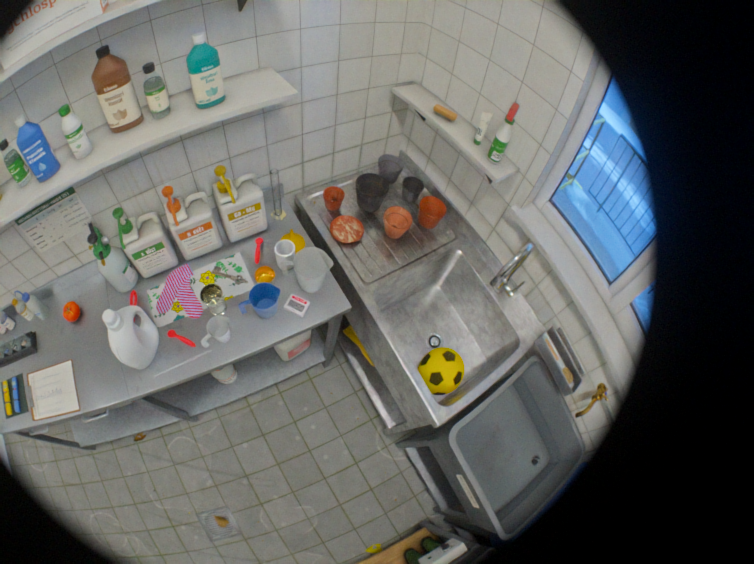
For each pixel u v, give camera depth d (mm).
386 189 1371
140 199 1130
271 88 862
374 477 1512
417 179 1420
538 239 915
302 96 1112
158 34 707
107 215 1100
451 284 1415
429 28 997
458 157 1215
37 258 1038
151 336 1074
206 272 1263
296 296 1181
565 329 892
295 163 1365
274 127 1172
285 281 1237
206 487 1487
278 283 1233
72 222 1026
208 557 1193
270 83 880
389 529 1297
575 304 826
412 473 1501
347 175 1576
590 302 761
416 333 1389
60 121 736
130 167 1007
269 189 1394
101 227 1125
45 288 1152
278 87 864
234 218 1223
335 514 1389
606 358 655
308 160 1385
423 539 1125
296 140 1268
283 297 1200
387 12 928
